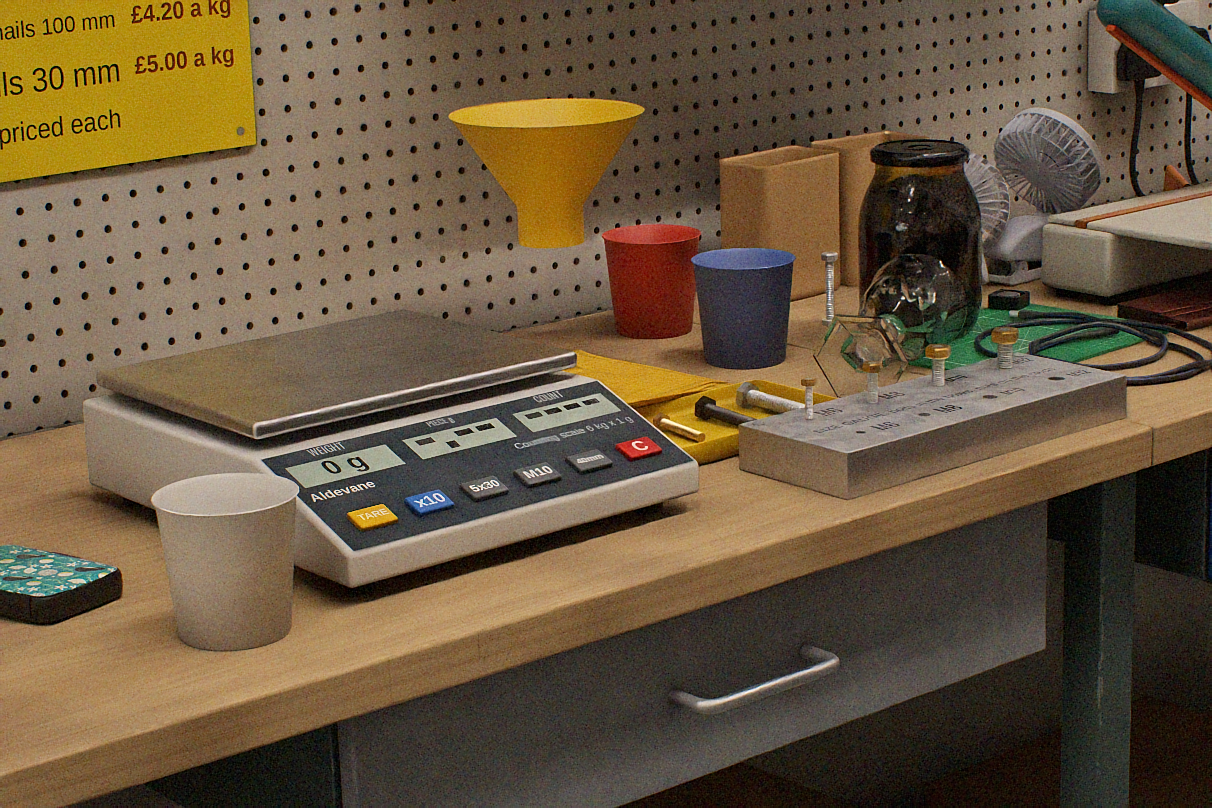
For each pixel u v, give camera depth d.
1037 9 2.720
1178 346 2.174
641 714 1.692
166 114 2.068
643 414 1.989
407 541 1.625
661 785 1.715
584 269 2.382
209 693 1.471
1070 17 2.755
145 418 1.776
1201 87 2.420
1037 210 2.514
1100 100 2.810
